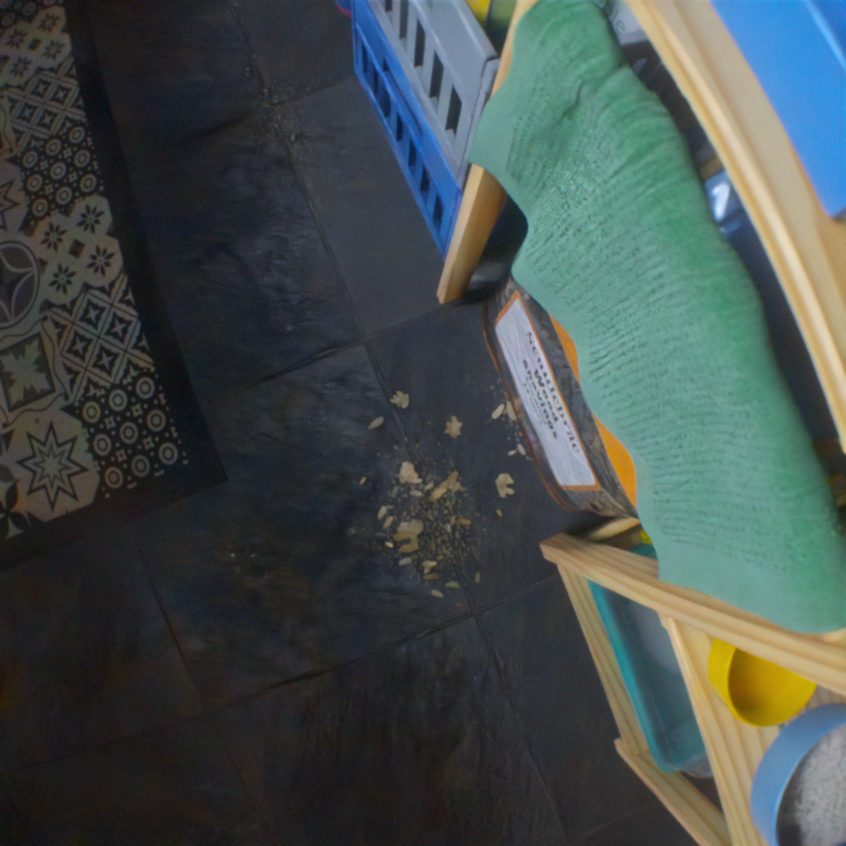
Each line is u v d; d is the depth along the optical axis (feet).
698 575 1.037
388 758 2.269
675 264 0.755
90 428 2.310
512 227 2.251
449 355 2.389
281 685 2.276
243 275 2.383
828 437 1.557
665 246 0.751
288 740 2.260
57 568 2.272
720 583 0.948
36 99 2.403
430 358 2.385
